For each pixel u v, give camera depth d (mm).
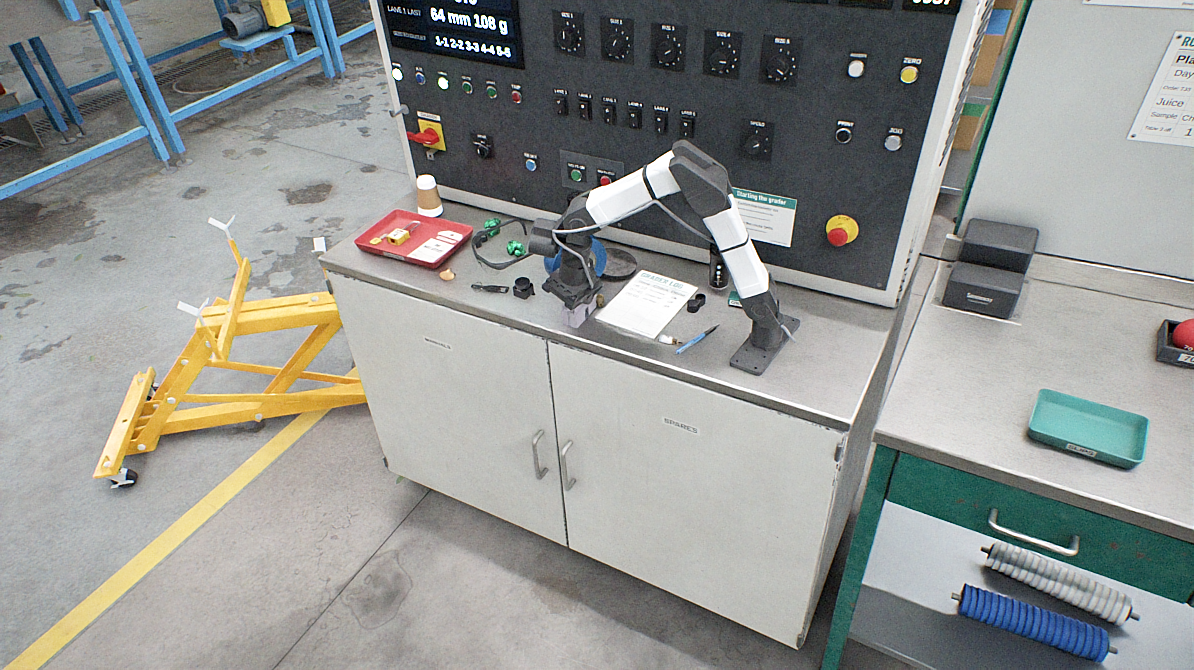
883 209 1584
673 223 1848
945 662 1823
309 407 2814
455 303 1828
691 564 1989
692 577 2021
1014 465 1373
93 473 2708
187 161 4458
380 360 2136
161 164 4453
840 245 1632
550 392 1857
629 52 1648
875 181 1559
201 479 2658
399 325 1994
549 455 2013
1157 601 1924
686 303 1765
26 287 3577
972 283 1648
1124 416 1420
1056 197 1654
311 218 3944
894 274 1659
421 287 1868
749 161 1661
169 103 5099
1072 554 1365
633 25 1611
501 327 1801
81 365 3147
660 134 1726
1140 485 1332
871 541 1653
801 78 1511
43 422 2912
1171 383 1506
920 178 1518
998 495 1414
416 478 2438
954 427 1444
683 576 2039
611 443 1857
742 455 1662
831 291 1755
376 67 5463
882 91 1456
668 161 1404
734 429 1627
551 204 1997
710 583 1997
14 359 3195
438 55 1897
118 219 4006
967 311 1688
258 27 4692
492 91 1869
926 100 1431
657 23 1583
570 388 1810
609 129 1782
